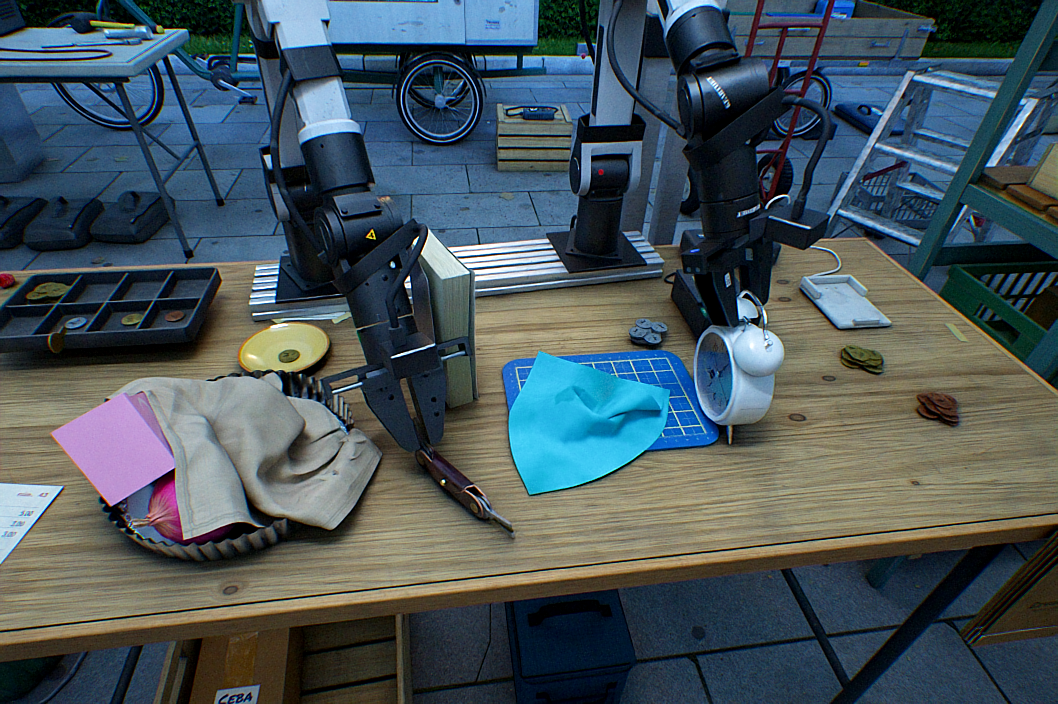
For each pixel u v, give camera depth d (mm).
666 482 621
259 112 3895
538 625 1043
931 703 1162
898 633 881
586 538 565
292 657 1093
